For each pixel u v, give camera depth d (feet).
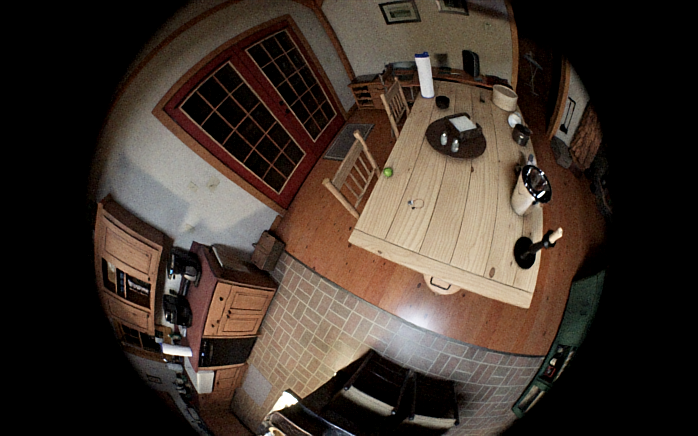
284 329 5.002
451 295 3.745
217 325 3.355
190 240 3.907
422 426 0.966
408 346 3.535
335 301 4.907
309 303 5.167
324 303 4.996
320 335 4.527
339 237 5.849
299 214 7.018
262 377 4.157
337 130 8.583
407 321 3.893
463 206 2.365
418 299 4.072
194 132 3.155
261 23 2.662
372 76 6.619
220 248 5.029
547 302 1.936
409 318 3.920
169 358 1.986
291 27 3.693
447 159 2.820
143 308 1.459
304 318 4.974
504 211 2.008
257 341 5.078
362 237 2.828
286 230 6.924
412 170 3.015
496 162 2.363
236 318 4.033
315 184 7.424
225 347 3.554
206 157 3.778
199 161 3.646
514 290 1.469
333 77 6.857
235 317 3.976
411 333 3.694
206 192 4.157
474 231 2.138
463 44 3.195
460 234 2.219
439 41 3.719
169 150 2.610
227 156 4.453
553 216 2.792
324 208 6.641
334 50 6.030
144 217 2.231
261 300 4.878
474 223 2.184
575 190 2.147
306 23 4.005
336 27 4.788
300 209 7.119
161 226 2.860
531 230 1.642
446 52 4.064
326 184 2.961
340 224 6.058
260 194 6.003
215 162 4.106
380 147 6.967
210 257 4.123
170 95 1.829
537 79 3.603
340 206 6.394
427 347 3.319
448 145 2.796
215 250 4.305
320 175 7.559
